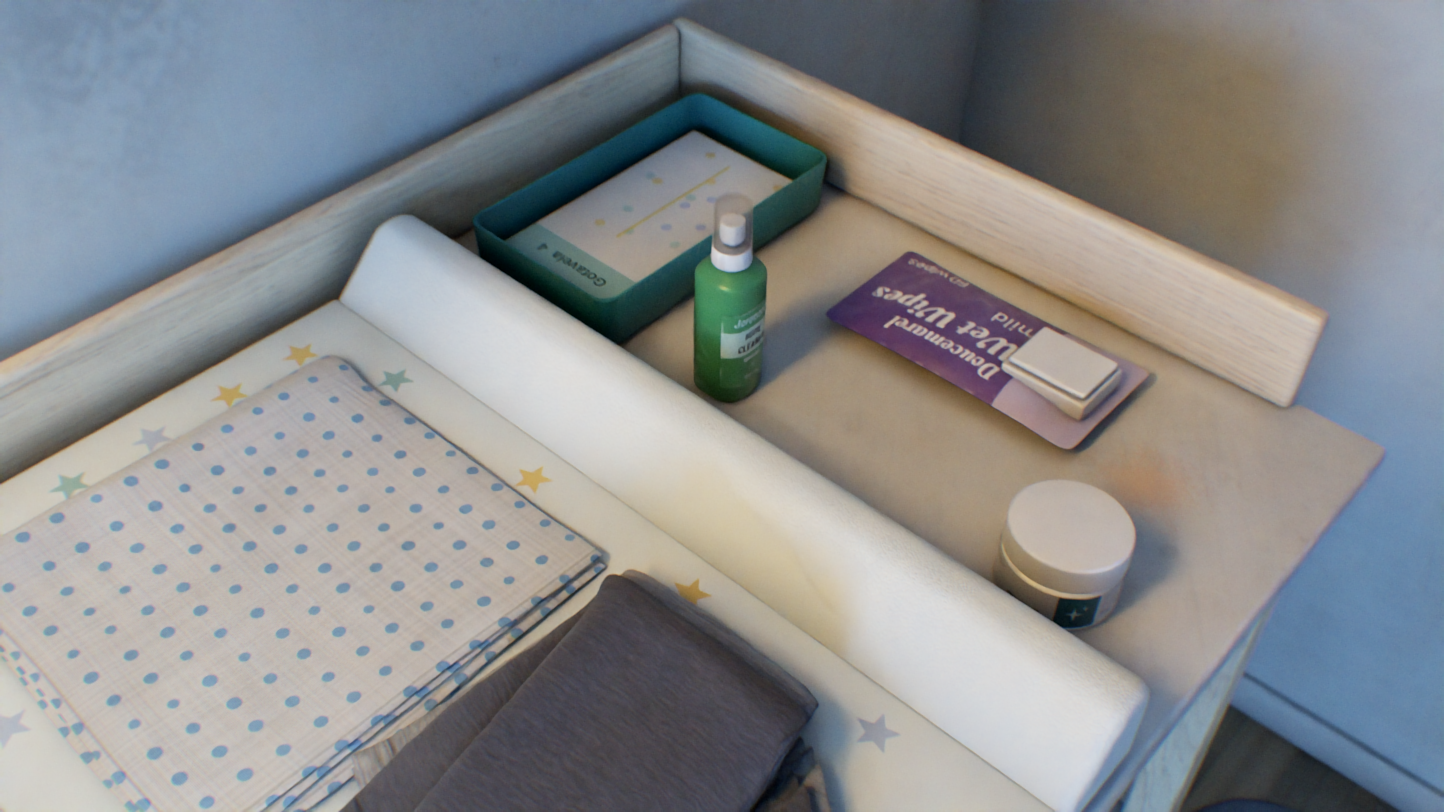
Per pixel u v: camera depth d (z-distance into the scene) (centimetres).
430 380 86.7
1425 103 125.9
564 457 81.9
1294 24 130.3
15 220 79.1
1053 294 96.8
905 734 68.5
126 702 68.4
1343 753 170.7
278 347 88.8
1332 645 164.8
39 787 66.0
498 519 77.5
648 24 111.8
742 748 62.6
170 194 85.9
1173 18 138.2
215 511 77.7
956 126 162.0
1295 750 175.2
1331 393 147.5
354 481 79.5
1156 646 75.3
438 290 88.4
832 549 73.0
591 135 106.7
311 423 82.6
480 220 96.0
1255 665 174.9
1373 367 142.6
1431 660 156.2
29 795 65.7
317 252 91.5
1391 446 145.9
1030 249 96.0
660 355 92.0
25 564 74.1
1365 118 130.2
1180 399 89.5
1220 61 137.1
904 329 91.4
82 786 66.0
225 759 66.3
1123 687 65.9
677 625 65.8
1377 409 144.8
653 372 81.7
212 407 84.7
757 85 106.3
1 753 67.3
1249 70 135.6
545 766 61.1
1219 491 83.7
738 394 88.2
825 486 75.1
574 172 101.1
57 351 80.6
